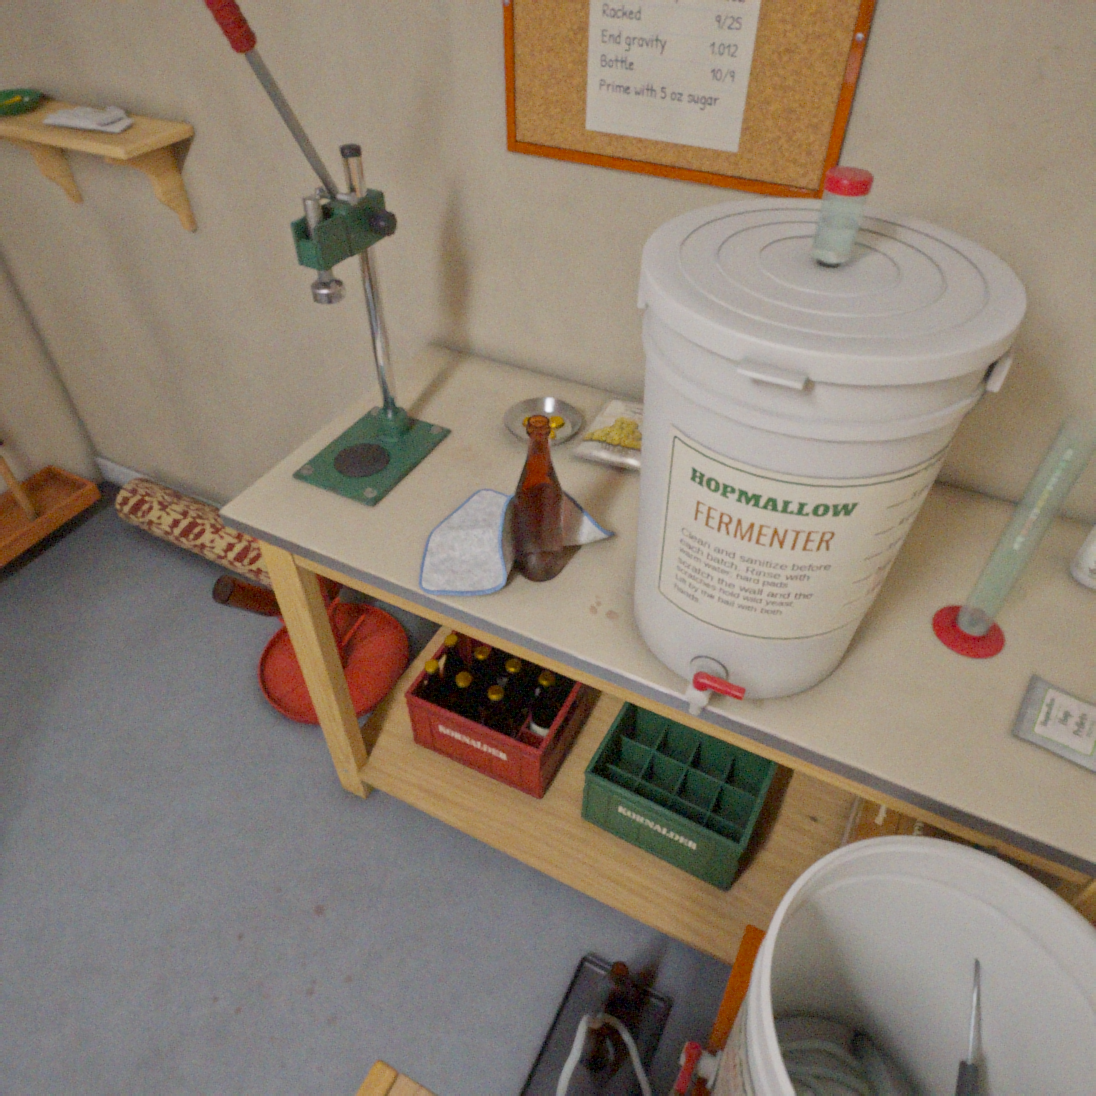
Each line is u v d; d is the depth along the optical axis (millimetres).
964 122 885
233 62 1287
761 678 847
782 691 869
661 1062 1306
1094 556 981
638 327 1246
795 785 1568
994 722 857
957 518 1107
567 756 1615
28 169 1700
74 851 1567
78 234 1760
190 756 1728
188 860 1556
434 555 1041
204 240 1582
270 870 1542
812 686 887
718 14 920
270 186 1415
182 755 1730
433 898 1504
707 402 637
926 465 662
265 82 803
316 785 1678
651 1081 1286
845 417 597
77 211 1711
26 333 2077
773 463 643
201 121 1395
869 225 730
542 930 1462
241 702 1834
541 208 1196
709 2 916
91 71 1441
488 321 1377
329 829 1606
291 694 1843
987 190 915
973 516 1110
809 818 1516
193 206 1537
